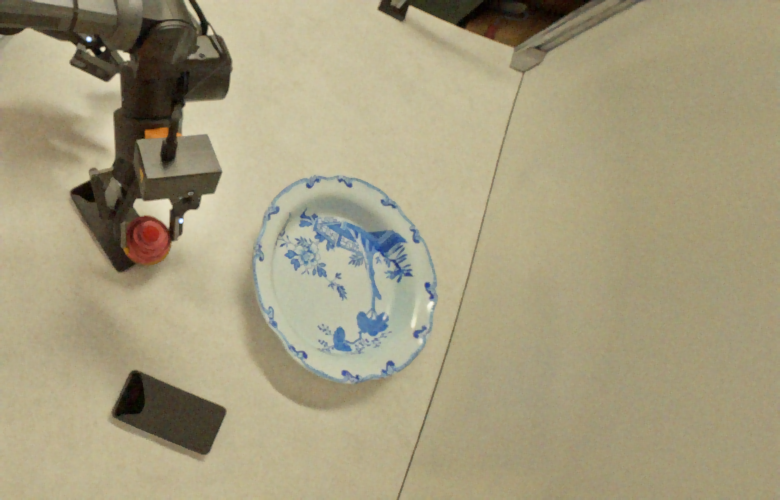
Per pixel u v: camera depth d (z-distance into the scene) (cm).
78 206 58.4
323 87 66.6
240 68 67.9
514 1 123.1
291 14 72.7
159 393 49.8
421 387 49.3
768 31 43.2
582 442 34.1
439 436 44.6
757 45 43.0
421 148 62.2
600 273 39.9
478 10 126.7
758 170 36.6
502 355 43.2
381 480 45.6
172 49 34.3
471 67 68.2
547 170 51.8
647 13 55.1
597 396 34.9
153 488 47.1
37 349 53.6
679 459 30.3
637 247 38.9
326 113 64.7
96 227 57.3
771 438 28.4
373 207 53.7
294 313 52.8
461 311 52.2
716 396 30.7
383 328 50.9
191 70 38.5
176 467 47.9
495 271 50.3
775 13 43.9
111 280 56.4
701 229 36.6
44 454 49.0
